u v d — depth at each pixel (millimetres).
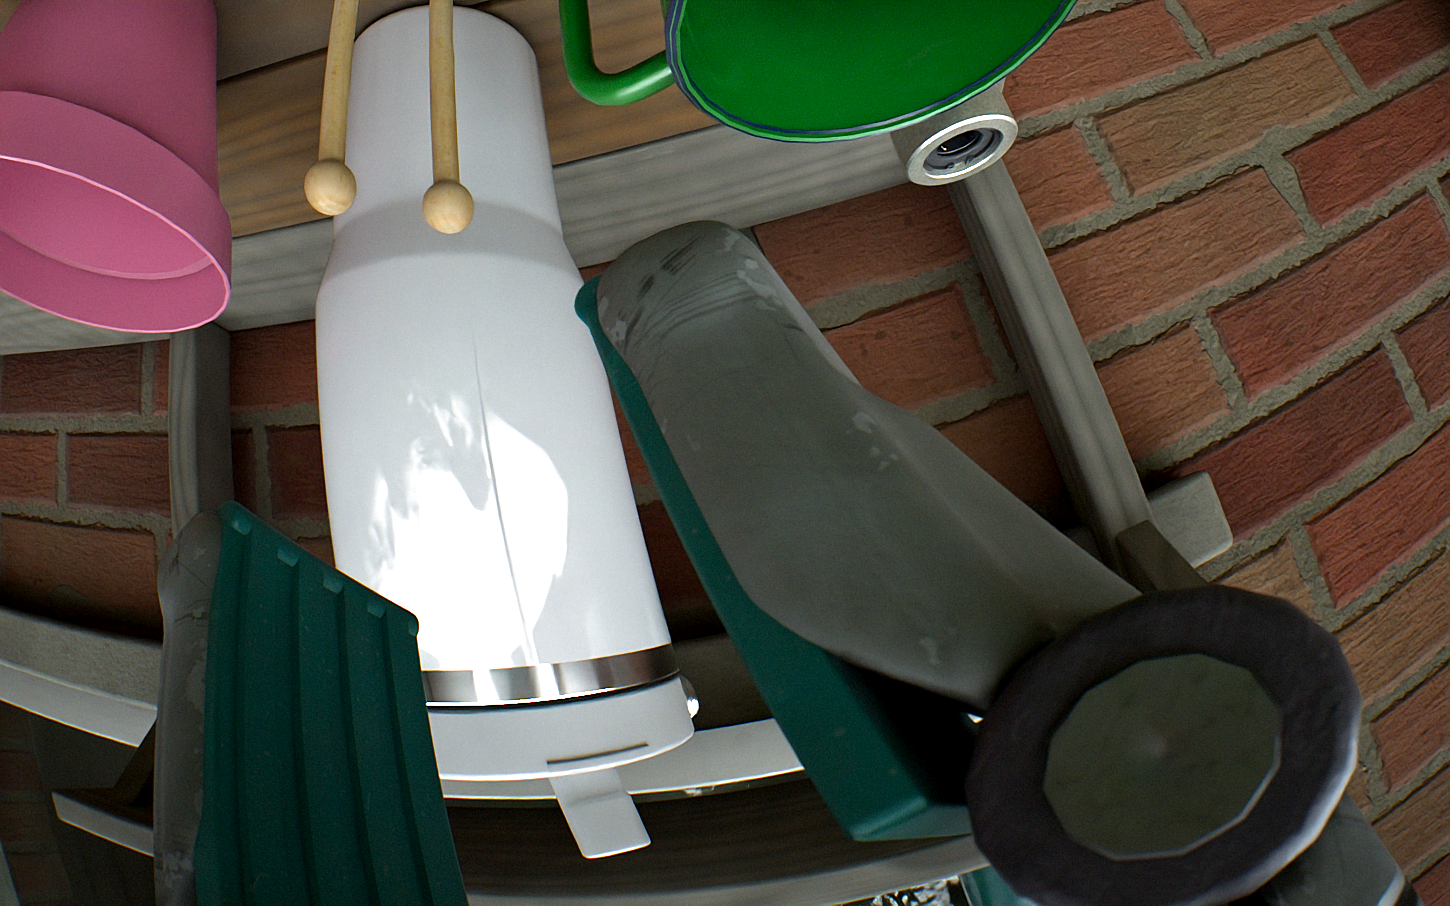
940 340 417
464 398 173
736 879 141
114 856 366
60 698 272
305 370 420
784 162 407
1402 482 308
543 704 127
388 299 186
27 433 366
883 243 457
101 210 208
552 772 113
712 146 379
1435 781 170
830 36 233
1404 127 456
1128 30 535
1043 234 450
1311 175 447
